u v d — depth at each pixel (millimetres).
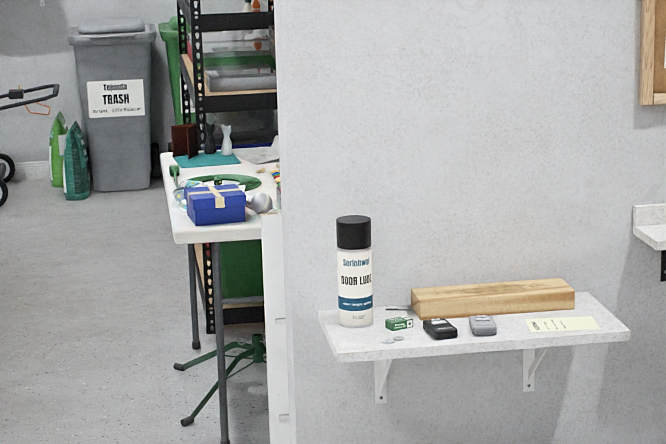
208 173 5044
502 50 2753
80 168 7903
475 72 2755
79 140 7913
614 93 2807
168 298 6151
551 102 2792
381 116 2749
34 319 5922
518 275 2867
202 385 5136
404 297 2842
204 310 5816
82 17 8338
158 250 6899
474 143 2789
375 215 2794
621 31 2779
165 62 8470
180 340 5616
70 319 5909
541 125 2800
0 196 7784
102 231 7276
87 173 7972
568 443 2971
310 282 2806
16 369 5349
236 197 4344
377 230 2802
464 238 2832
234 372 5255
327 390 2865
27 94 8396
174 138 5301
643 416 2982
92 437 4704
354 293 2696
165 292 6236
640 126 2831
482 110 2775
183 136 5318
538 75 2775
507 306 2764
